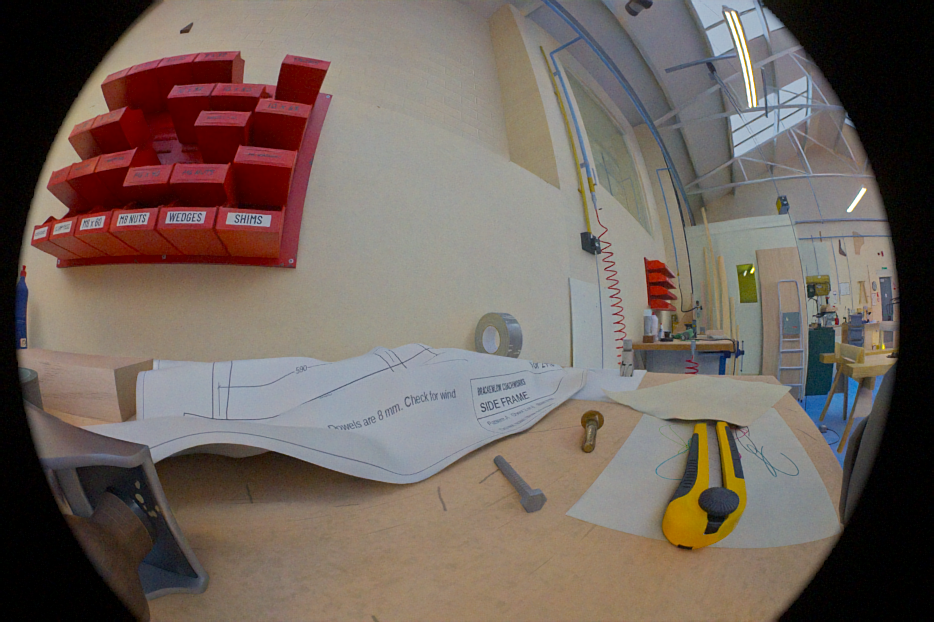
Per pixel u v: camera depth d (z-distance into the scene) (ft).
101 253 0.573
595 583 0.196
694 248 9.037
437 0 3.660
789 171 7.813
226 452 0.373
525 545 0.303
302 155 1.574
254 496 0.350
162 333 1.031
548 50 4.649
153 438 0.202
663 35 4.025
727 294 7.622
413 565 0.265
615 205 5.266
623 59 5.927
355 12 2.493
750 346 6.822
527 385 1.084
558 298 3.432
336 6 2.235
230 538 0.216
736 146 8.970
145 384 0.425
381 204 2.028
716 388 0.916
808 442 0.200
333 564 0.242
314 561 0.238
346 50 2.560
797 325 4.581
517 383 1.059
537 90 3.837
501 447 0.692
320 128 1.635
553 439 0.719
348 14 2.424
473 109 4.064
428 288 2.272
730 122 6.904
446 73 3.724
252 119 0.976
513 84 4.308
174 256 1.055
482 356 1.387
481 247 2.648
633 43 4.993
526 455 0.631
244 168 0.966
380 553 0.284
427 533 0.342
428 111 3.475
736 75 3.633
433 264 2.309
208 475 0.356
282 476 0.452
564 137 4.070
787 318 5.055
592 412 0.739
